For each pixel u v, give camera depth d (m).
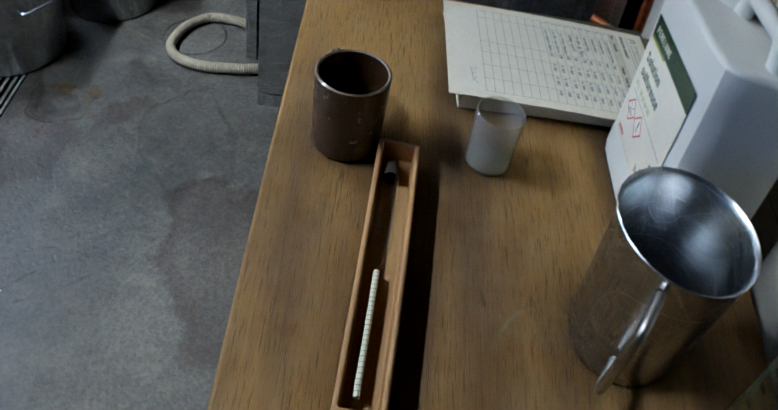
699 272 0.590
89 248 1.772
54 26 2.185
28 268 1.723
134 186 1.913
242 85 2.205
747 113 0.538
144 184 1.920
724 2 0.587
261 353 0.612
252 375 0.598
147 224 1.830
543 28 0.921
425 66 0.883
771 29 0.512
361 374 0.582
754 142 0.559
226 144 2.031
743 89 0.521
